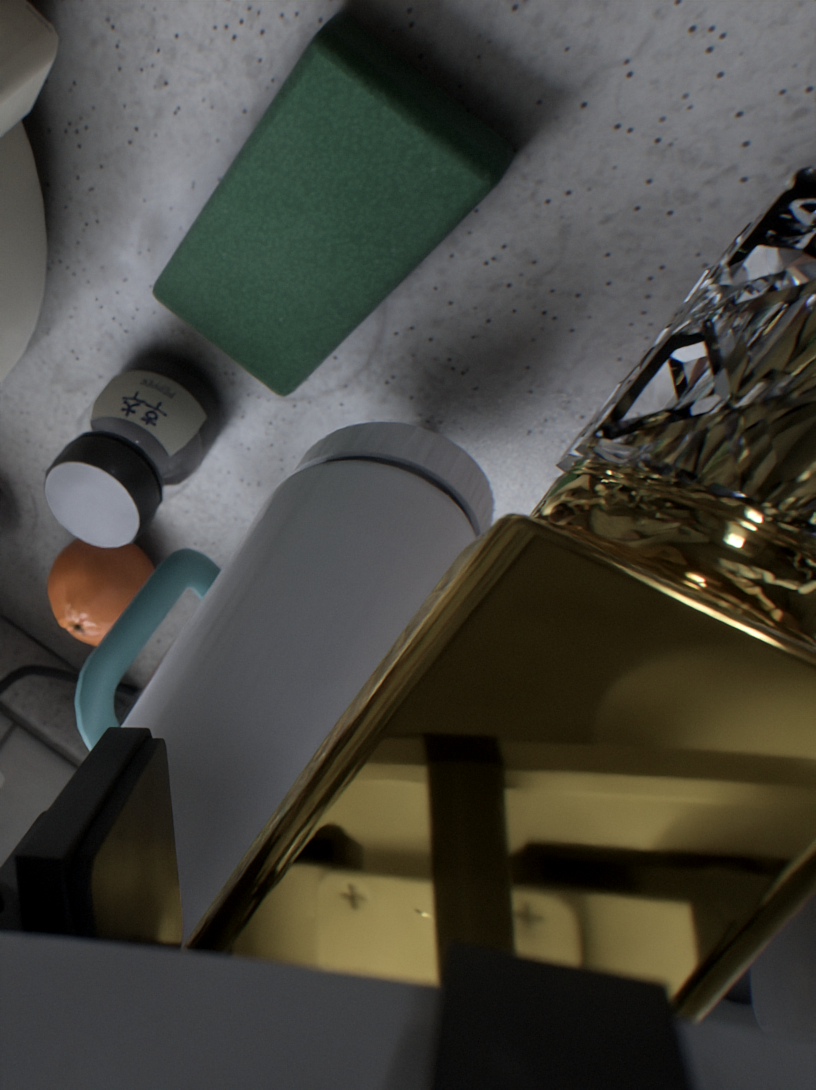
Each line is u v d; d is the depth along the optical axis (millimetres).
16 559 555
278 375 356
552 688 89
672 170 274
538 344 321
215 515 446
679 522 99
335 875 96
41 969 54
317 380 370
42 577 554
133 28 320
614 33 261
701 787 85
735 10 248
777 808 83
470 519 313
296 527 297
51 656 602
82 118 349
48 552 534
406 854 93
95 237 379
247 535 316
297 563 284
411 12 280
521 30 270
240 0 299
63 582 474
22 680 589
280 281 331
